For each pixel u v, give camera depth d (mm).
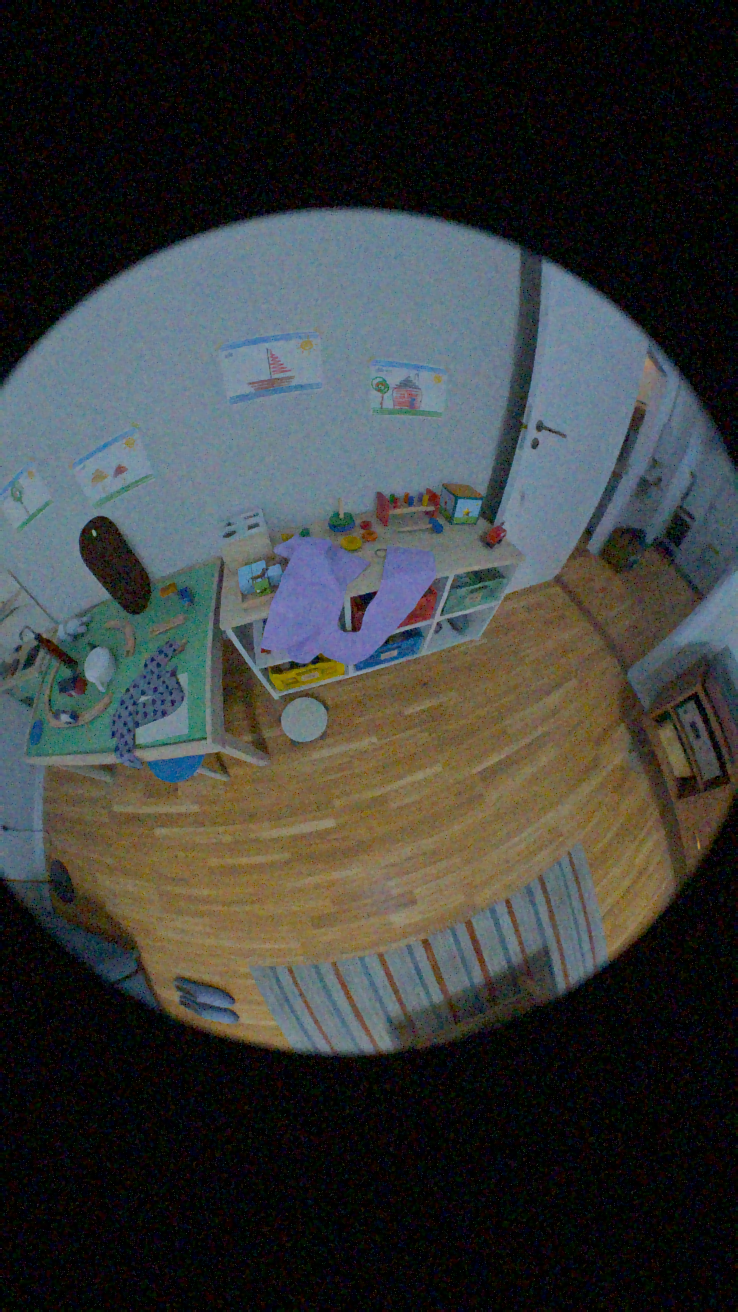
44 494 382
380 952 412
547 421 526
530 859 562
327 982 316
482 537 831
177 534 773
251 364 421
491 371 516
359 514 937
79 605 775
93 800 692
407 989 271
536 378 402
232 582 724
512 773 804
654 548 2105
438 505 843
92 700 541
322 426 643
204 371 390
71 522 520
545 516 934
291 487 792
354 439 704
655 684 745
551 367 347
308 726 953
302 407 576
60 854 422
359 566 726
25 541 431
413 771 866
